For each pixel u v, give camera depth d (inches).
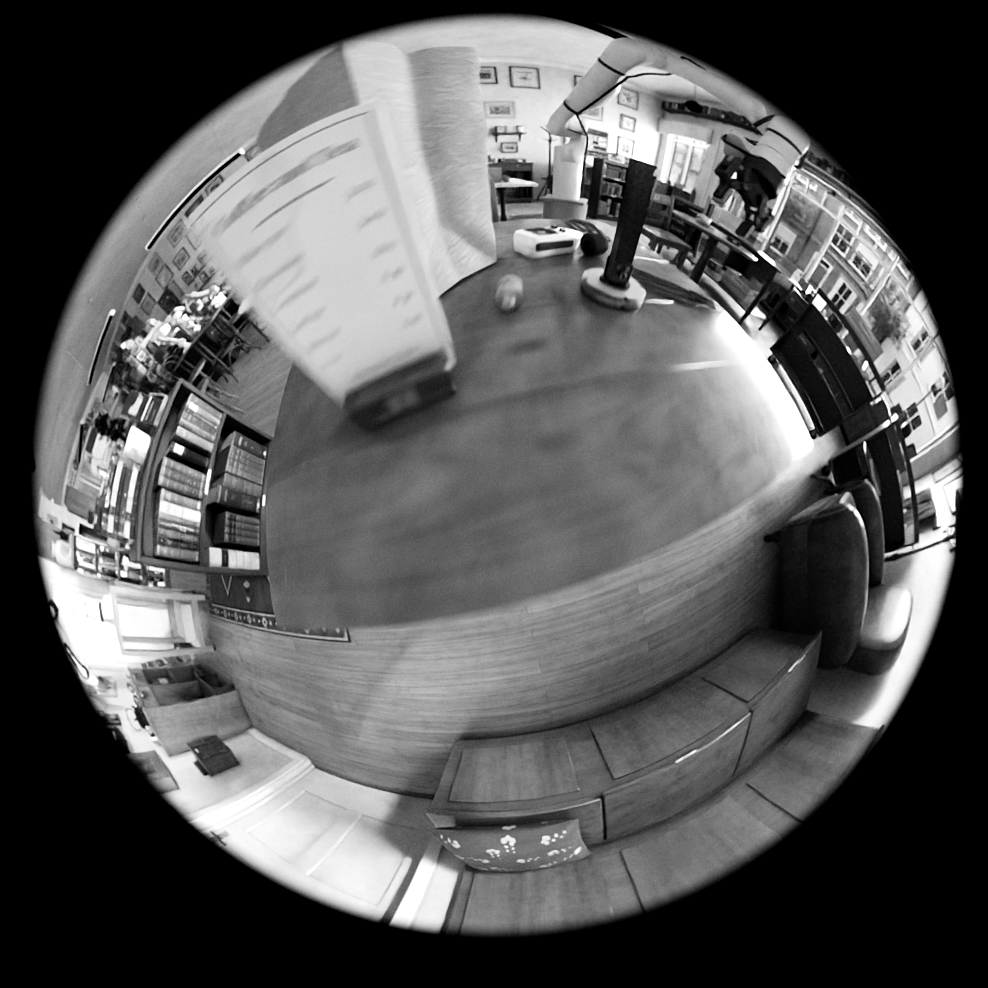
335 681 27.08
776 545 27.65
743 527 30.26
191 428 19.09
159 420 12.37
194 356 45.43
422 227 6.27
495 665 28.06
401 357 6.23
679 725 13.57
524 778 13.30
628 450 6.45
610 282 8.31
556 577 5.54
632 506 5.94
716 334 8.12
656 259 11.04
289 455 7.41
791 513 28.85
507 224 13.68
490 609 5.41
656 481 6.09
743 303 44.12
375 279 3.83
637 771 9.61
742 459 6.01
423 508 6.36
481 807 8.93
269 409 48.50
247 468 32.87
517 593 5.49
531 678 26.99
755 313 42.52
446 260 8.81
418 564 5.88
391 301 4.52
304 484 6.93
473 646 29.22
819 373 23.57
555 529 5.93
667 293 9.27
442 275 9.04
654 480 6.10
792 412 6.41
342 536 6.25
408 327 5.42
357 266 3.35
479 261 9.96
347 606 5.57
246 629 29.57
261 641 28.90
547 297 9.06
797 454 5.73
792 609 17.00
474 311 8.97
